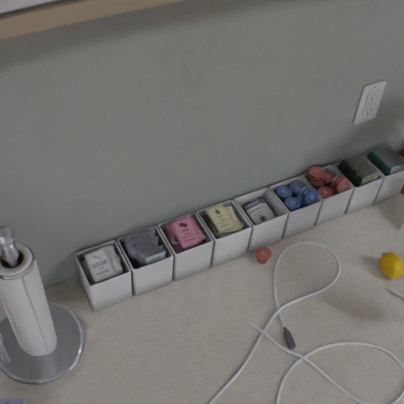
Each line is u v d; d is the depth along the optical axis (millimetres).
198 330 1214
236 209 1328
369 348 1201
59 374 1113
